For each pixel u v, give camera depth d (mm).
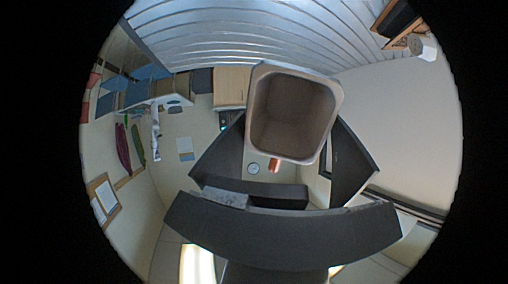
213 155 59
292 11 155
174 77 808
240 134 97
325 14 146
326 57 386
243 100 1332
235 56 368
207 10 113
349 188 55
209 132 1693
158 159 902
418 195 142
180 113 1445
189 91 1368
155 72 588
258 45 311
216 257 834
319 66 481
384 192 334
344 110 557
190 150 1584
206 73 1256
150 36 87
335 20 158
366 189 432
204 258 755
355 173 51
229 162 77
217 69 1139
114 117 431
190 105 1456
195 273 453
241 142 99
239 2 116
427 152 135
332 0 92
